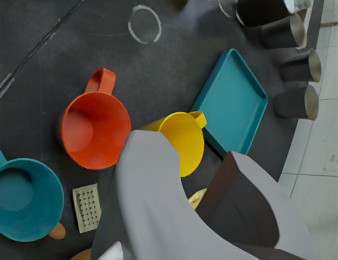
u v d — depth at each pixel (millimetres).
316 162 537
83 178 325
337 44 692
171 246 83
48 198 263
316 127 590
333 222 431
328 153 528
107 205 115
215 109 455
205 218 162
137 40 377
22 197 278
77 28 326
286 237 99
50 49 306
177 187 107
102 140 316
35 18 294
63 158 312
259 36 554
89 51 335
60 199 248
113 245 91
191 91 431
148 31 388
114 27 356
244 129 500
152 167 116
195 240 88
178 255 81
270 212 113
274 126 570
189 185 422
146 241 82
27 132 288
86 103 299
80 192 310
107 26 350
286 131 602
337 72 637
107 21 350
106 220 111
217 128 457
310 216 473
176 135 377
